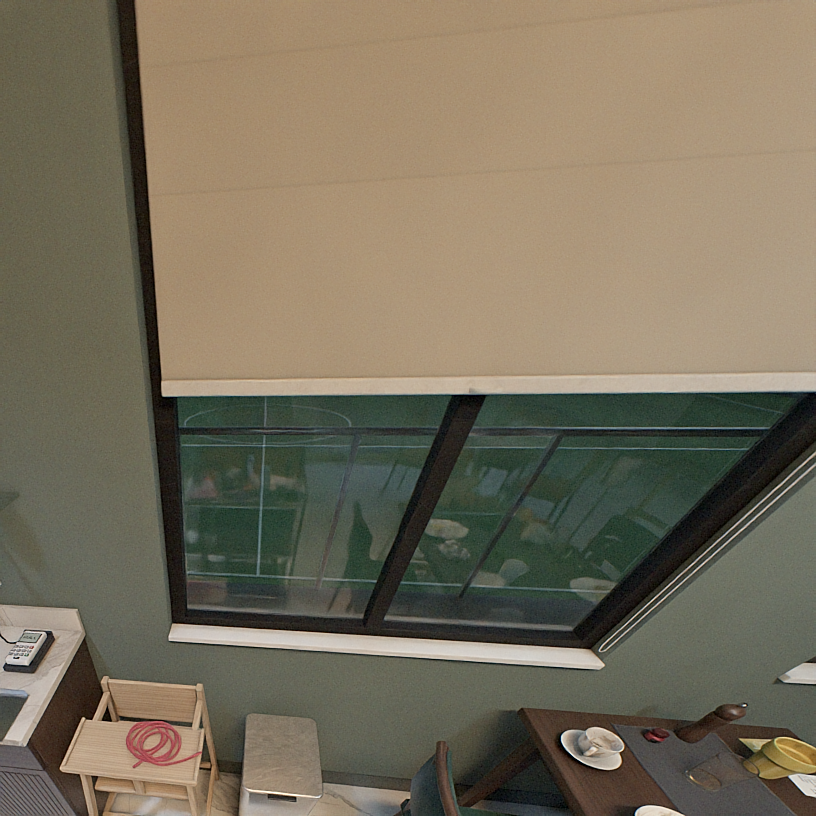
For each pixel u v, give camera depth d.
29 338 0.718
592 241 0.568
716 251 0.560
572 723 1.163
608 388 0.682
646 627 1.003
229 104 0.523
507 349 0.667
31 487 0.938
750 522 0.792
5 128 0.542
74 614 1.217
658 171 0.517
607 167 0.520
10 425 0.837
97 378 0.751
